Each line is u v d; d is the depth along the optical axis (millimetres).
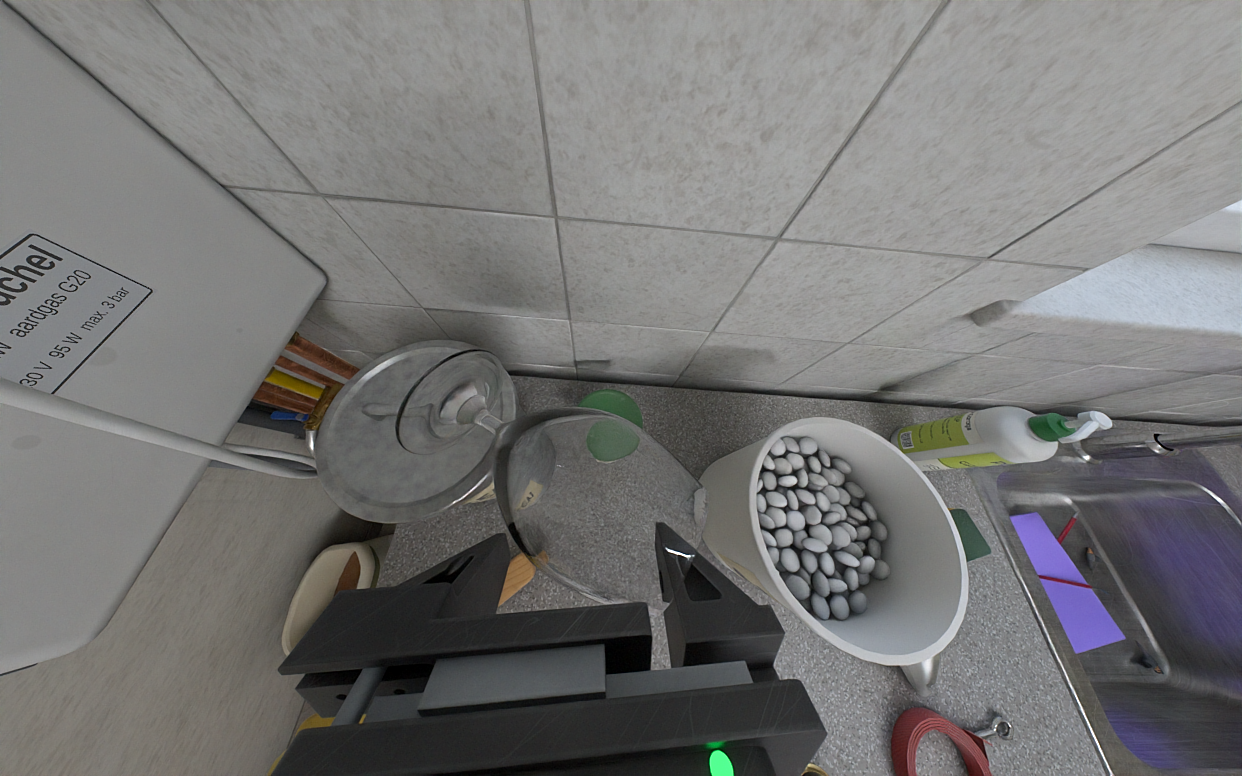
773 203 217
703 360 461
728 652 86
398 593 75
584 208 229
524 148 192
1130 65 141
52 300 156
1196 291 324
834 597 277
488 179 212
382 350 493
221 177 221
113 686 514
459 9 137
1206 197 195
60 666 459
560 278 305
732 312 342
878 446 298
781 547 298
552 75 157
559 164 200
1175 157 175
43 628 160
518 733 51
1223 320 306
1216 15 125
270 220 256
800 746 54
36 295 151
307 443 433
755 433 494
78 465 168
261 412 677
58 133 154
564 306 349
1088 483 556
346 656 62
